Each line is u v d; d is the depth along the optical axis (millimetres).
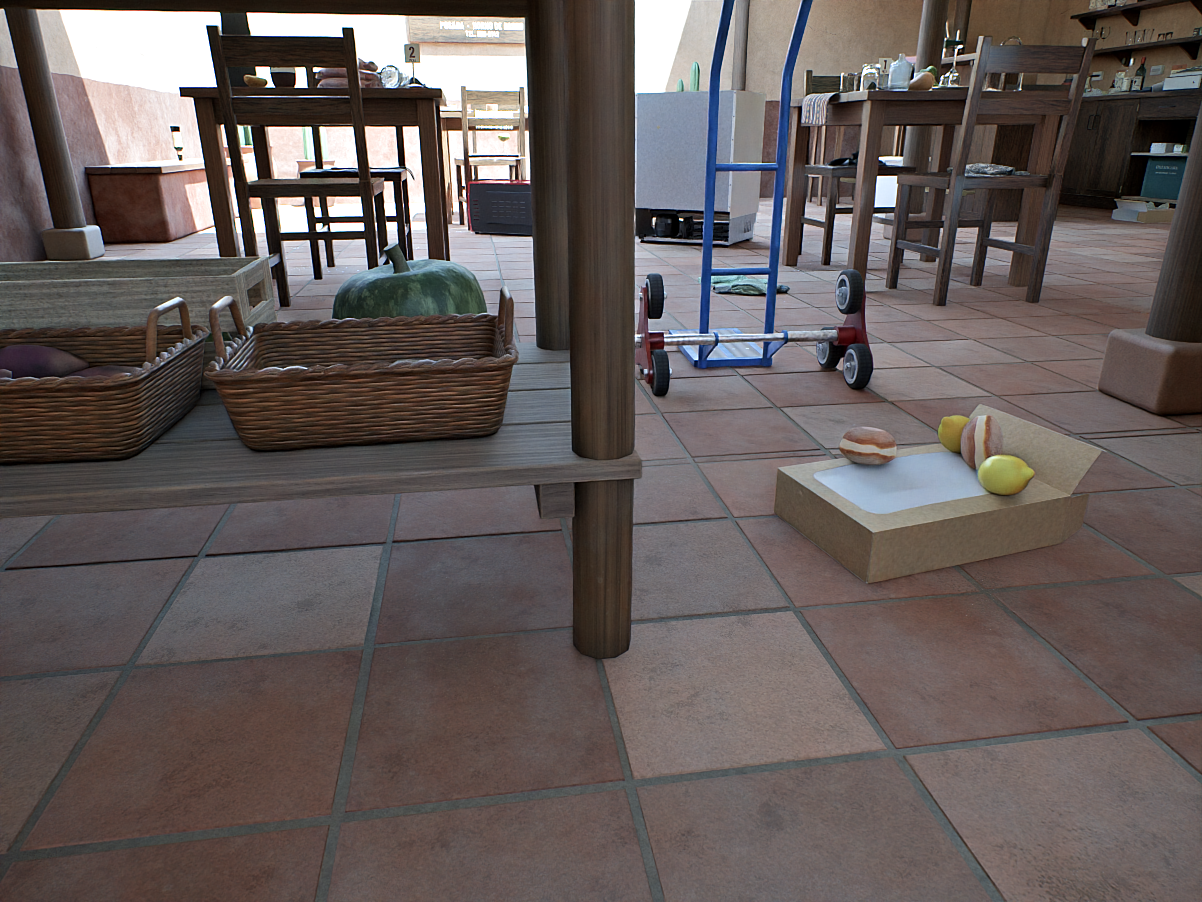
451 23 7354
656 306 1980
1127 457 1614
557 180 1274
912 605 1109
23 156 4103
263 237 5203
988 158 5857
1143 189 6621
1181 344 1812
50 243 4171
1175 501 1420
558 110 1240
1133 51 7129
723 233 5031
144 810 775
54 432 869
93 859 722
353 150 7632
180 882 700
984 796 788
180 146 5697
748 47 7839
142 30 5740
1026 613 1091
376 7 1174
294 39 2414
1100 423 1805
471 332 1136
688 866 714
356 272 3850
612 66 764
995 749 848
